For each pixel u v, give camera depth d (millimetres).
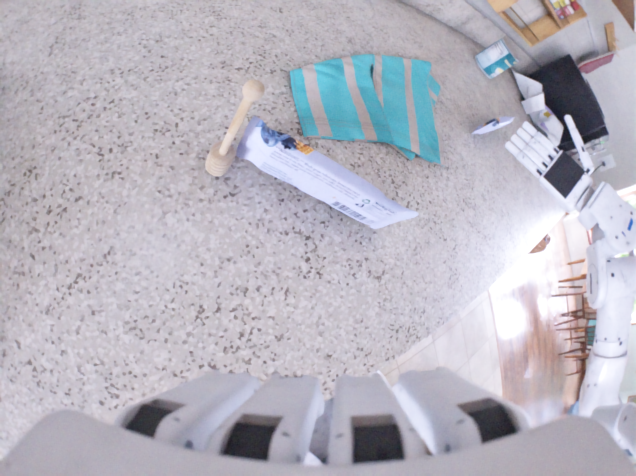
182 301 203
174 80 233
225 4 280
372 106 341
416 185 353
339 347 256
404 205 334
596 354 286
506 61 562
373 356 271
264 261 241
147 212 203
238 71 268
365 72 349
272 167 236
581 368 3504
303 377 78
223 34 269
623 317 251
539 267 2599
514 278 2207
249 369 215
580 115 742
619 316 257
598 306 292
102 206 186
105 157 192
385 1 471
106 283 177
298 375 232
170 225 211
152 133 216
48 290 151
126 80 209
